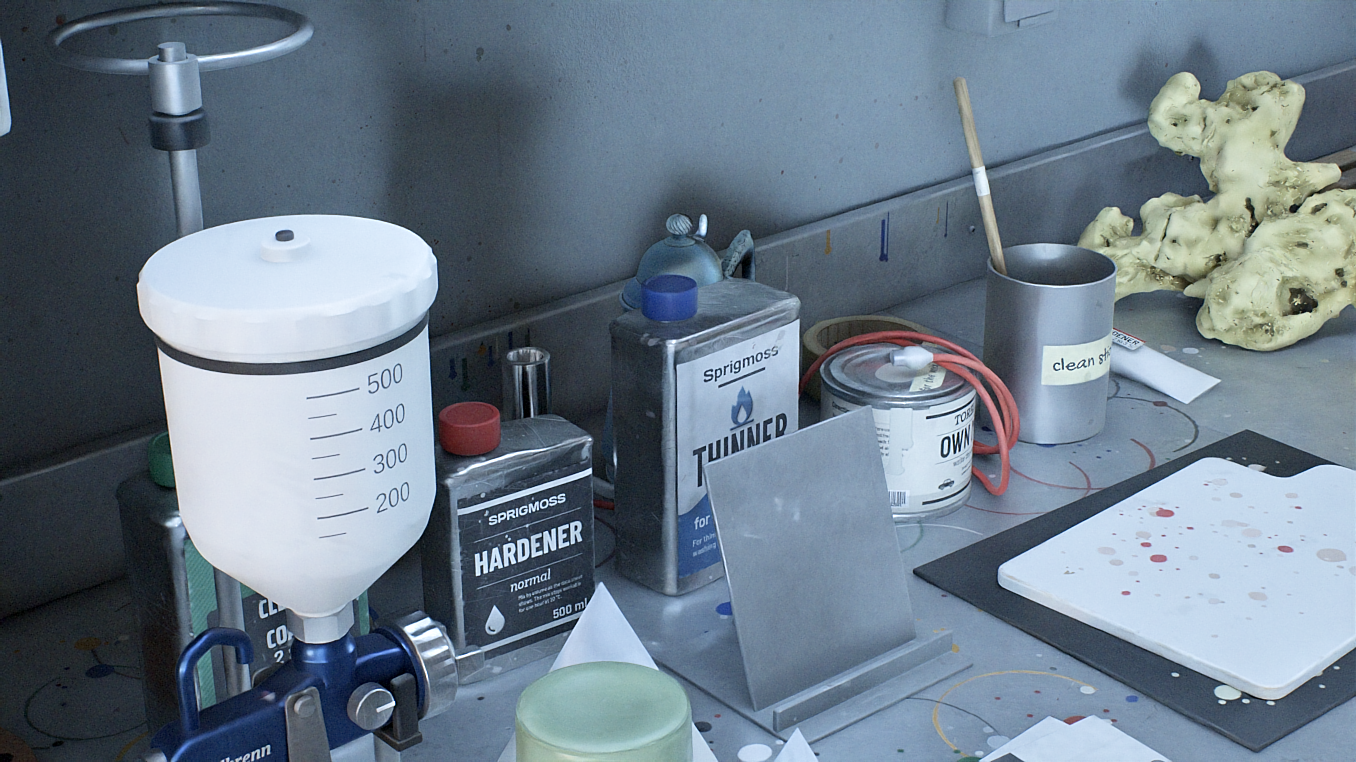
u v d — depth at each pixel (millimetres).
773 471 1079
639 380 1157
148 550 963
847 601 1110
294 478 700
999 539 1249
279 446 695
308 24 819
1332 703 1072
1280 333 1525
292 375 685
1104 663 1112
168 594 961
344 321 680
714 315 1165
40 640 1152
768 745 1048
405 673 799
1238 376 1492
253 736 756
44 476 1165
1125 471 1345
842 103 1564
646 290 1147
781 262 1525
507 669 1116
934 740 1051
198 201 766
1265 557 1205
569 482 1102
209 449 703
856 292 1591
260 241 731
